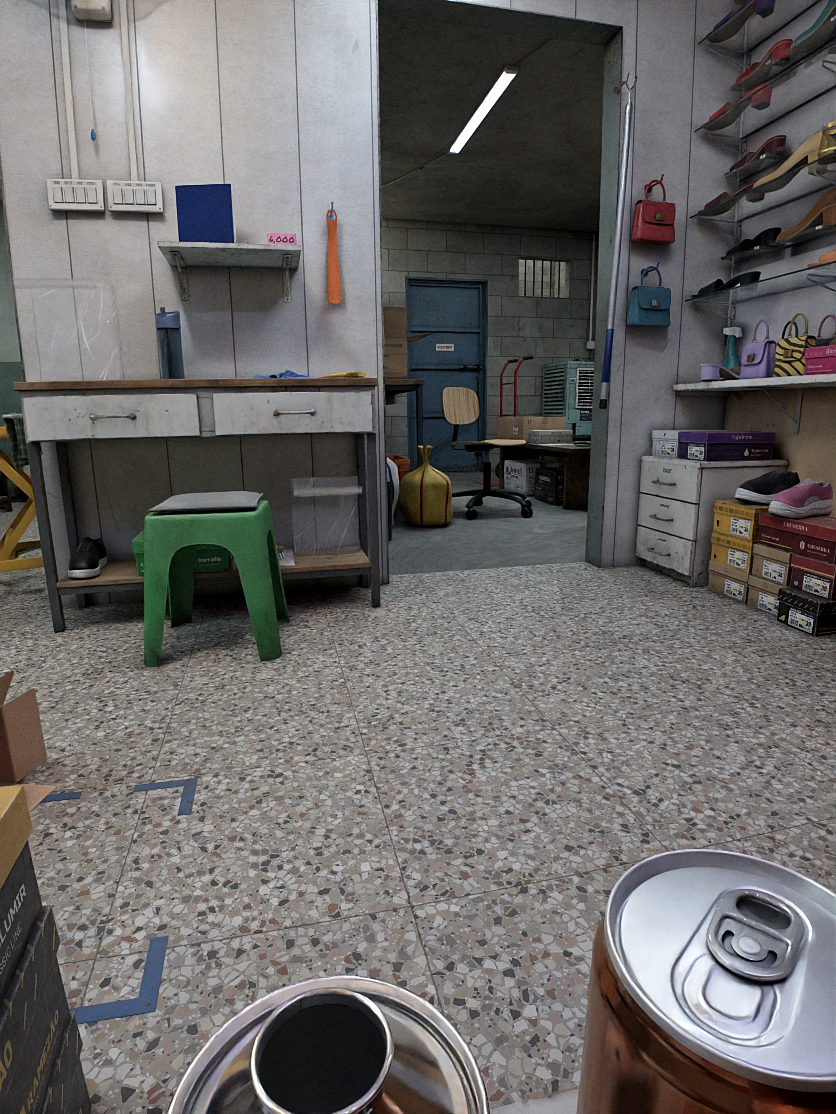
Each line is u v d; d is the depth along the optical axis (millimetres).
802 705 1354
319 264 2100
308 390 1904
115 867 887
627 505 2576
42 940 483
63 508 2085
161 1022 649
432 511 3534
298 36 1927
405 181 5114
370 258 2133
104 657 1690
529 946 747
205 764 1161
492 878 864
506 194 5445
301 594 2277
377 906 816
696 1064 94
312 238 2077
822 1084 86
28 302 1925
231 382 1837
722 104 2291
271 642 1659
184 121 1911
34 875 493
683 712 1338
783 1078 87
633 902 125
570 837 946
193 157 1940
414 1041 131
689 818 983
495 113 3926
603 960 116
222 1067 129
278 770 1141
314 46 1944
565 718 1324
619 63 2177
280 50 1925
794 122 2080
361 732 1278
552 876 865
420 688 1482
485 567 2643
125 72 1832
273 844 939
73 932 767
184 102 1898
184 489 2163
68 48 1784
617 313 2382
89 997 676
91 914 798
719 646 1713
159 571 1589
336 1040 159
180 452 2133
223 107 1927
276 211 2032
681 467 2286
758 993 103
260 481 2217
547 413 6762
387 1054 117
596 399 2537
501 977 705
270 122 1967
